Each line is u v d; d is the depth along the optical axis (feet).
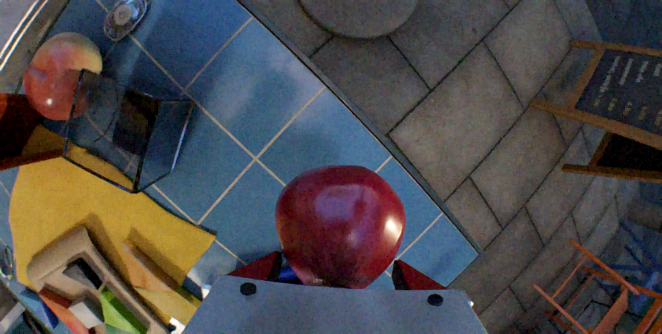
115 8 0.680
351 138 0.890
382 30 2.920
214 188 0.862
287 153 0.872
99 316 0.813
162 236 0.865
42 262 0.751
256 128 0.843
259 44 0.793
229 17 0.762
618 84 2.435
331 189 0.445
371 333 0.246
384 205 0.445
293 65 0.820
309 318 0.265
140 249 0.863
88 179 0.783
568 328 3.776
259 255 0.929
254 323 0.248
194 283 0.920
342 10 2.793
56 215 0.783
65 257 0.755
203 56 0.775
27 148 0.714
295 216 0.444
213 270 0.919
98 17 0.684
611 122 2.324
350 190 0.441
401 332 0.247
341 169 0.483
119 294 0.837
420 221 0.987
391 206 0.456
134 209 0.830
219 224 0.888
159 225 0.854
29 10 0.756
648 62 2.112
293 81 0.830
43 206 0.765
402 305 0.291
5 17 0.721
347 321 0.264
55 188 0.767
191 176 0.844
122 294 0.840
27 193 0.744
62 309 0.760
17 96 0.528
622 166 2.634
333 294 0.309
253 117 0.835
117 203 0.818
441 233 1.012
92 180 0.786
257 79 0.814
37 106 0.517
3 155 0.615
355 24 2.858
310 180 0.470
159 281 0.839
